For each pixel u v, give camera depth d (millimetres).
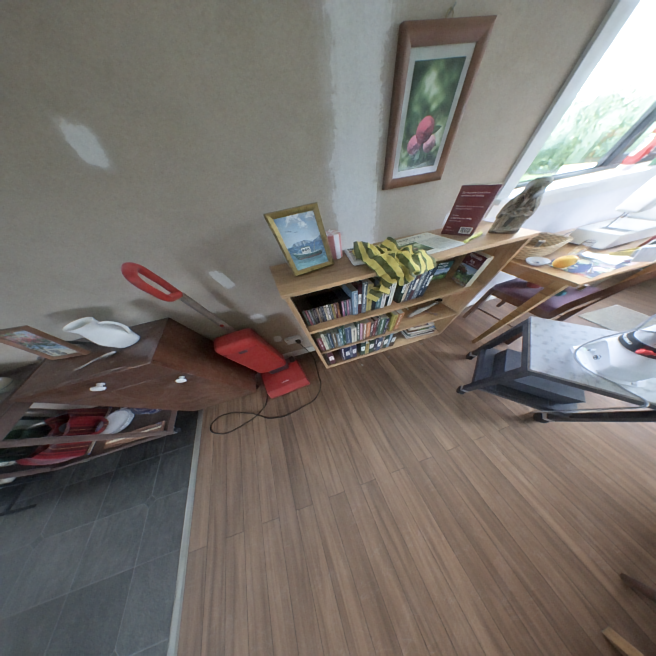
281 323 1001
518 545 665
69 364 583
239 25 283
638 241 834
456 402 1042
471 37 353
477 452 870
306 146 423
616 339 556
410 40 335
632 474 761
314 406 1116
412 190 586
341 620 597
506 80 428
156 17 261
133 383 620
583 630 543
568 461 812
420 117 434
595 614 558
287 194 493
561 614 564
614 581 593
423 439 931
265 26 290
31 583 729
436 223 729
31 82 273
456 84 404
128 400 715
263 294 778
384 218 641
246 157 409
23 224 395
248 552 724
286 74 333
